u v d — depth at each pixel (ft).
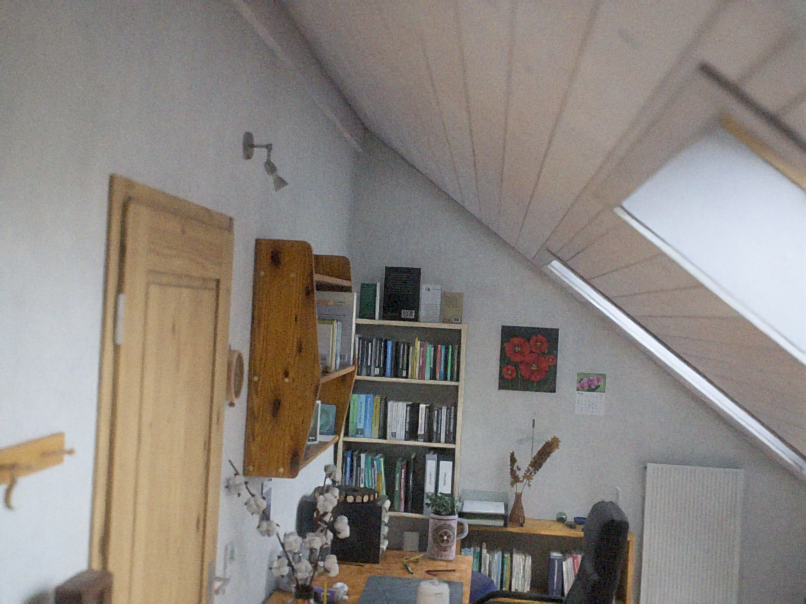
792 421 11.638
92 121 6.860
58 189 6.389
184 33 8.713
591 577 12.578
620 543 12.341
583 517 18.966
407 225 19.449
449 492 18.303
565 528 18.394
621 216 7.571
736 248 7.508
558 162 7.768
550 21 4.683
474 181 13.606
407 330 19.342
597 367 19.143
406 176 19.463
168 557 8.752
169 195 8.397
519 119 7.366
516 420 19.246
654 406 19.054
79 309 6.814
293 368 11.625
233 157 10.528
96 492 7.184
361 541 15.153
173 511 8.823
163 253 8.158
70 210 6.585
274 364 11.643
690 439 18.996
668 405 19.034
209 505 9.939
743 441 18.922
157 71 8.088
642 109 4.898
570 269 14.435
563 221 10.626
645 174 5.801
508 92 6.871
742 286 7.501
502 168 10.474
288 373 11.629
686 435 19.002
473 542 18.724
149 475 8.138
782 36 3.092
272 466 11.630
